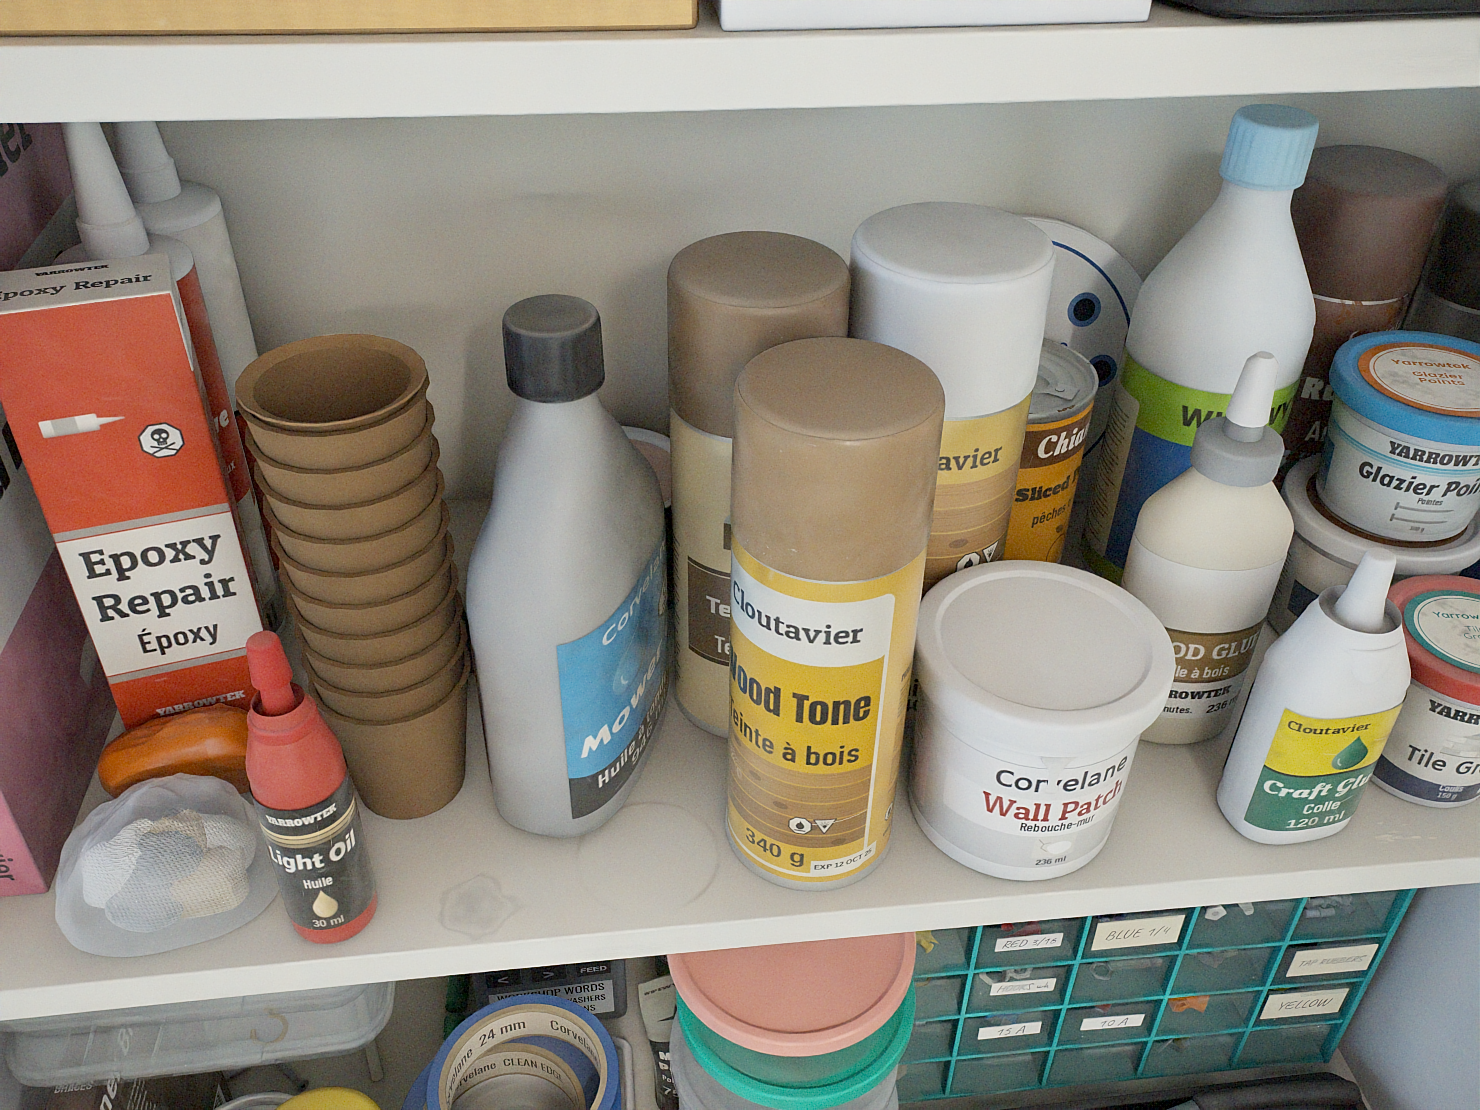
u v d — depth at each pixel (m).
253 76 0.278
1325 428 0.615
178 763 0.475
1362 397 0.520
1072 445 0.566
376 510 0.415
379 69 0.280
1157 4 0.310
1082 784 0.457
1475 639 0.496
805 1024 0.550
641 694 0.499
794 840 0.469
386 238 0.595
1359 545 0.544
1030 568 0.498
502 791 0.490
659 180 0.593
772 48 0.287
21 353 0.410
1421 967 0.762
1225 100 0.603
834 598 0.400
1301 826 0.496
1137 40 0.296
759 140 0.588
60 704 0.498
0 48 0.269
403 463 0.414
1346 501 0.551
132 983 0.452
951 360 0.448
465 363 0.637
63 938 0.464
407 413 0.406
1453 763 0.503
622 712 0.482
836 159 0.597
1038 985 0.758
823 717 0.431
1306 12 0.293
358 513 0.413
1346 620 0.453
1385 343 0.557
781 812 0.463
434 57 0.280
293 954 0.459
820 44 0.288
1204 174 0.624
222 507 0.465
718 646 0.518
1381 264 0.565
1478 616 0.507
